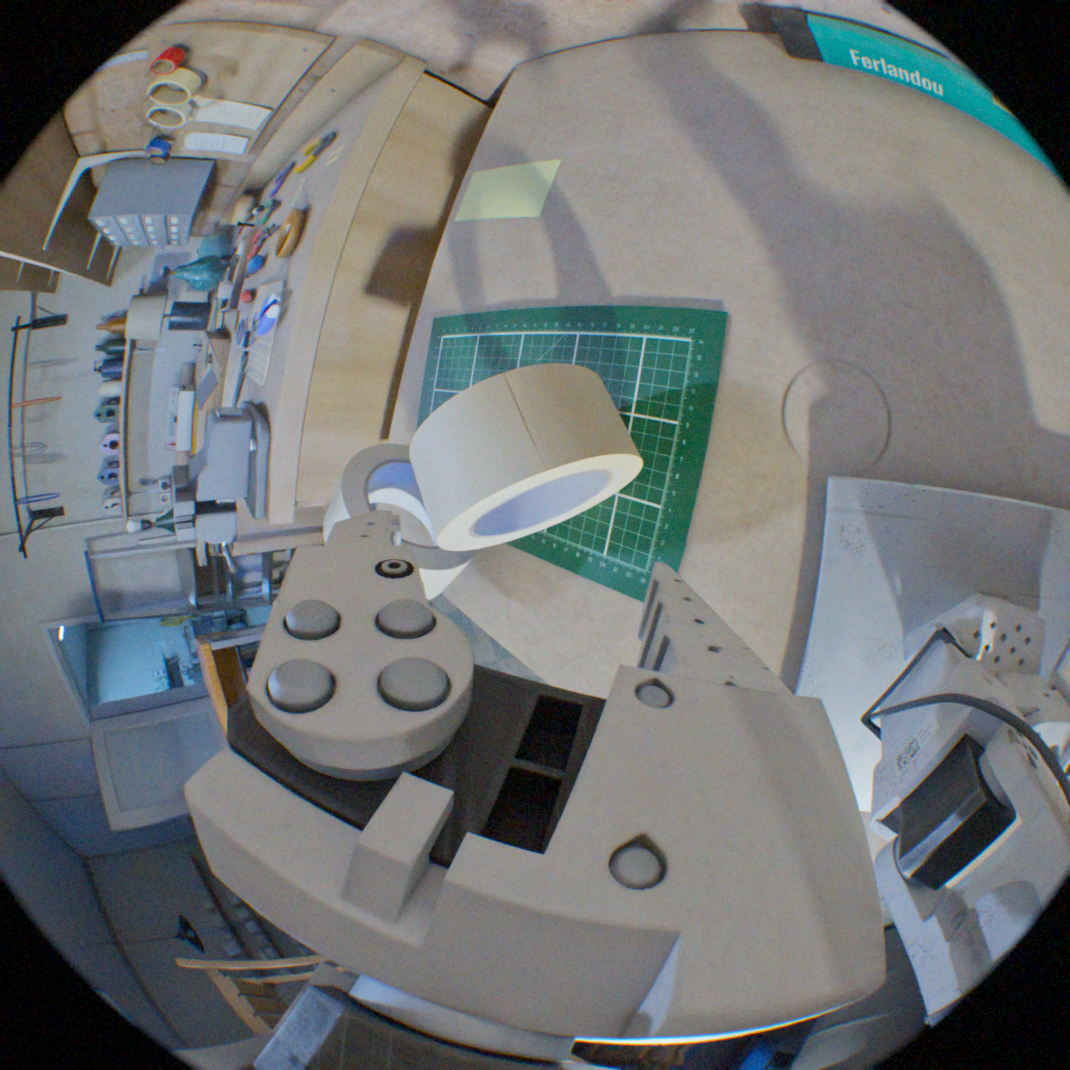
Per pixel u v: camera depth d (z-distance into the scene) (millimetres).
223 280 902
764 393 196
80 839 1103
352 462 280
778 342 186
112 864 1319
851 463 170
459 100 323
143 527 1271
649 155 205
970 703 56
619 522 261
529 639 326
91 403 1079
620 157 219
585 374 195
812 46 71
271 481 439
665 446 235
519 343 297
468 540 233
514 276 297
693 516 233
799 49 83
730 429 212
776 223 168
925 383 134
